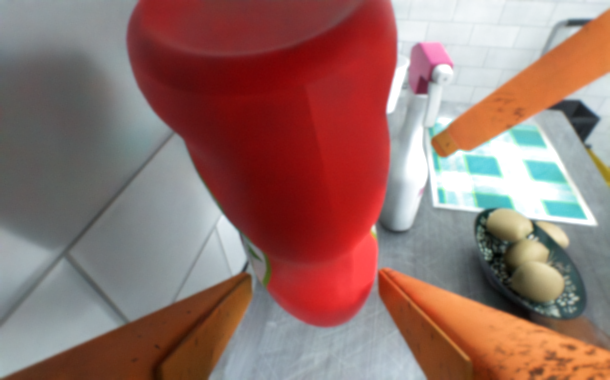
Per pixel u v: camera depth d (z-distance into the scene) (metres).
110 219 0.159
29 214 0.120
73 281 0.143
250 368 0.360
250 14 0.059
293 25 0.054
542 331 0.059
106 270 0.161
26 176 0.117
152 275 0.199
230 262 0.321
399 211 0.473
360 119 0.055
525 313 0.411
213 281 0.288
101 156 0.148
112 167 0.155
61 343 0.142
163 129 0.189
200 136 0.054
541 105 0.091
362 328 0.402
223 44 0.053
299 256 0.073
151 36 0.056
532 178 0.585
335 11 0.056
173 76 0.050
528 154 0.634
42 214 0.125
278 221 0.063
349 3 0.056
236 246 0.331
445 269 0.458
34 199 0.121
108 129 0.150
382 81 0.056
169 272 0.217
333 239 0.067
